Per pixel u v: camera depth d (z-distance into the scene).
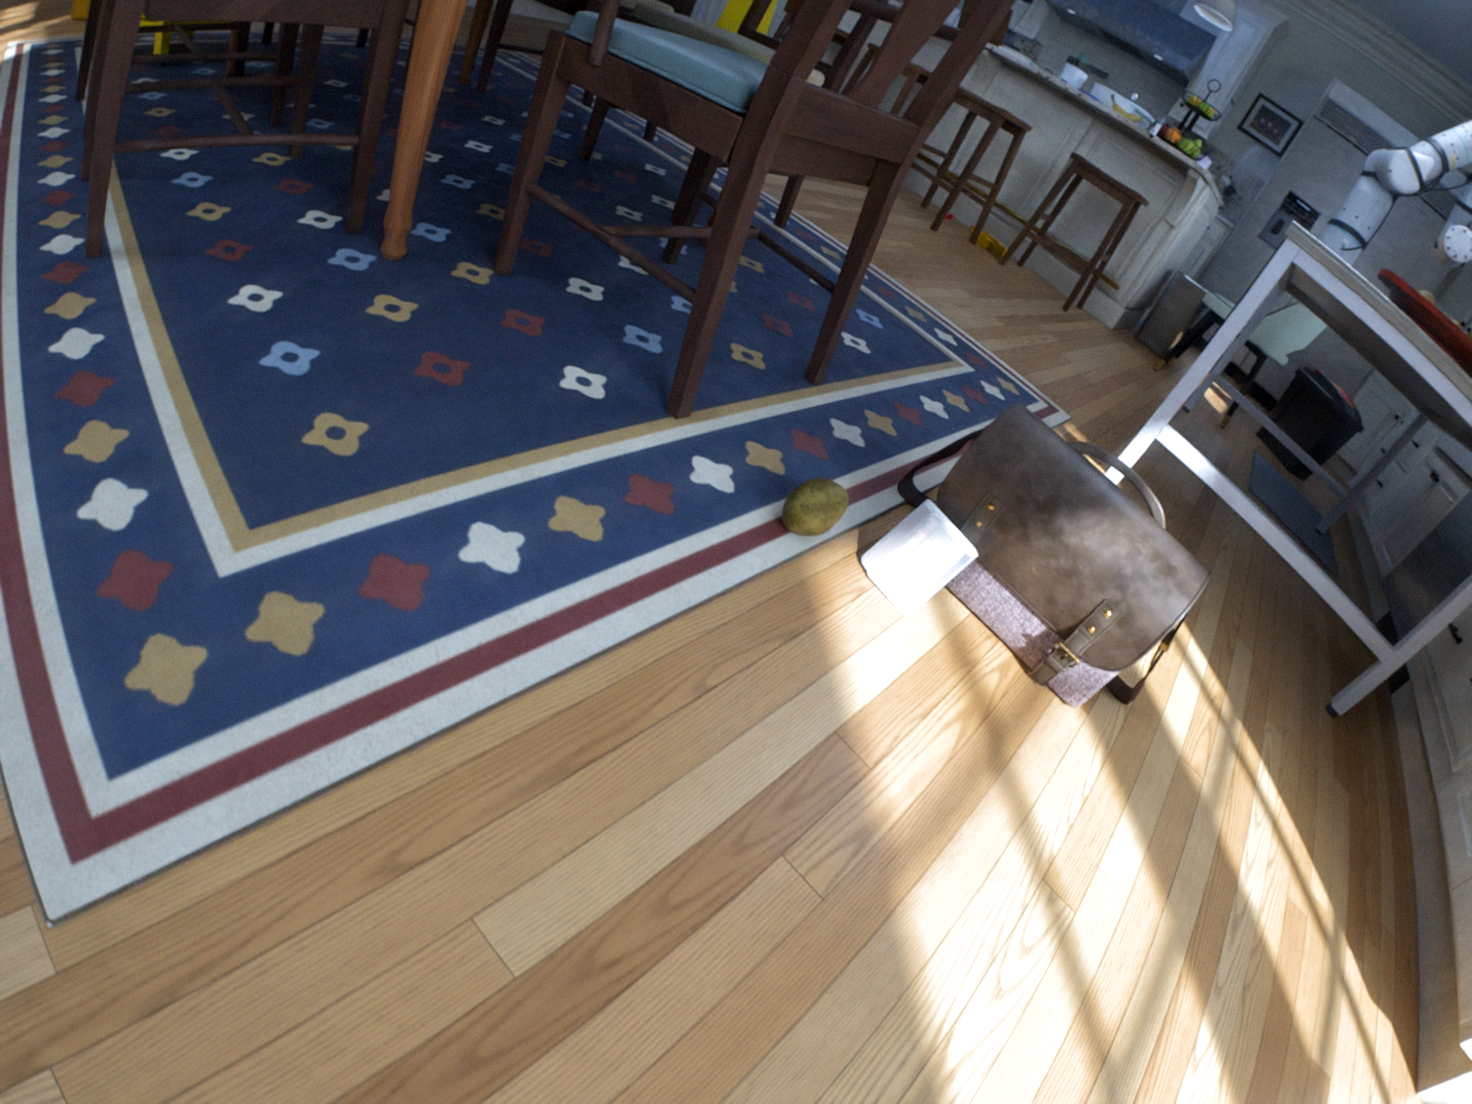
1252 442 3.121
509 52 2.707
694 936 0.547
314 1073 0.364
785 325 1.463
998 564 0.930
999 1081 0.539
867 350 1.550
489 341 1.004
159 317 0.759
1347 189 3.464
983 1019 0.580
